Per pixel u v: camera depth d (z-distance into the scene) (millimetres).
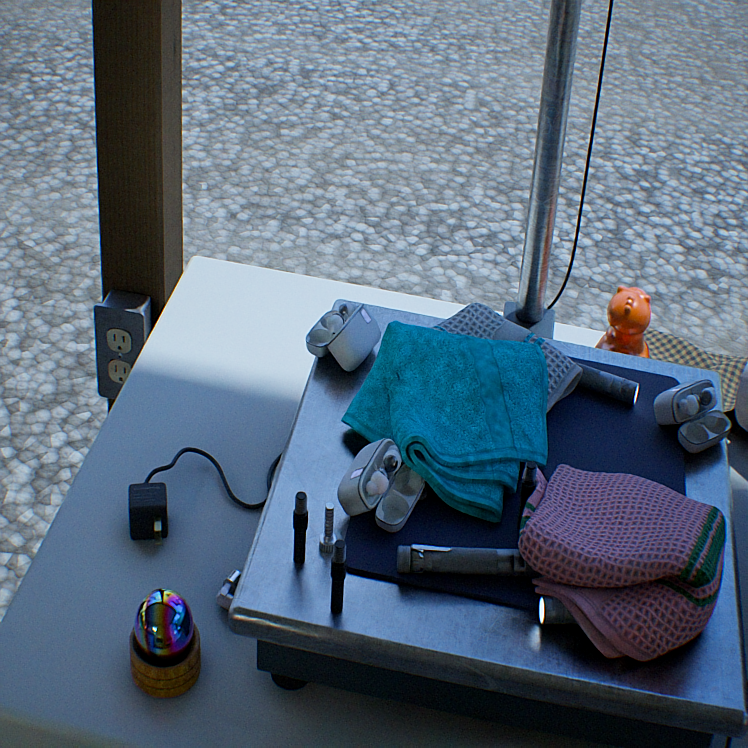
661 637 913
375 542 1003
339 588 933
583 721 947
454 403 1083
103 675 994
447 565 970
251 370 1331
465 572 974
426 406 1081
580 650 933
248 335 1381
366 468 1009
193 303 1422
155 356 1337
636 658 921
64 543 1107
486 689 925
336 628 933
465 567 971
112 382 1577
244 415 1271
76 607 1049
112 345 1549
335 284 1476
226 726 967
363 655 931
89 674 994
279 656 976
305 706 989
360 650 929
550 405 1135
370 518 1025
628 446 1124
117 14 1403
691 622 910
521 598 967
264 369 1335
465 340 1120
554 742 979
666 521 960
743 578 1140
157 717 967
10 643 1010
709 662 931
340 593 936
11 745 969
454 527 1024
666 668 924
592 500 1013
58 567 1083
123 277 1561
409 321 1259
